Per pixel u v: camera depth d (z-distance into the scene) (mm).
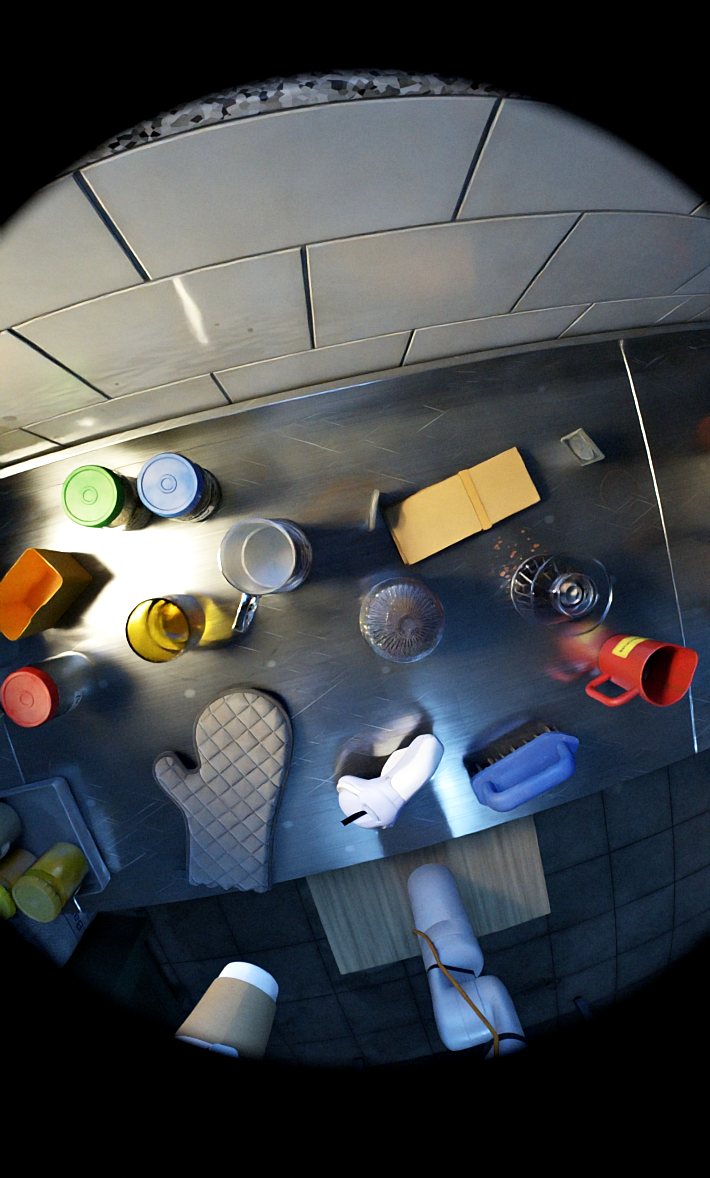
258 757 562
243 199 207
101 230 198
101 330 286
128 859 582
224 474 572
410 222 257
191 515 510
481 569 602
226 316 315
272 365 419
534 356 520
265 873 575
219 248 241
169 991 1373
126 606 569
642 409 610
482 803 579
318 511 583
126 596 569
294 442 577
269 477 576
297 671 589
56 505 557
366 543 589
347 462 583
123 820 580
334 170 202
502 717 613
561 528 608
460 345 476
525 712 615
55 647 564
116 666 571
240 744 560
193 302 287
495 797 539
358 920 782
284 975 1514
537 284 368
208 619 578
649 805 1591
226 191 199
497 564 603
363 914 782
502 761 581
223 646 581
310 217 234
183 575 573
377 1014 1550
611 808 1578
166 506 468
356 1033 1549
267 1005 257
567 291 391
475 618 604
